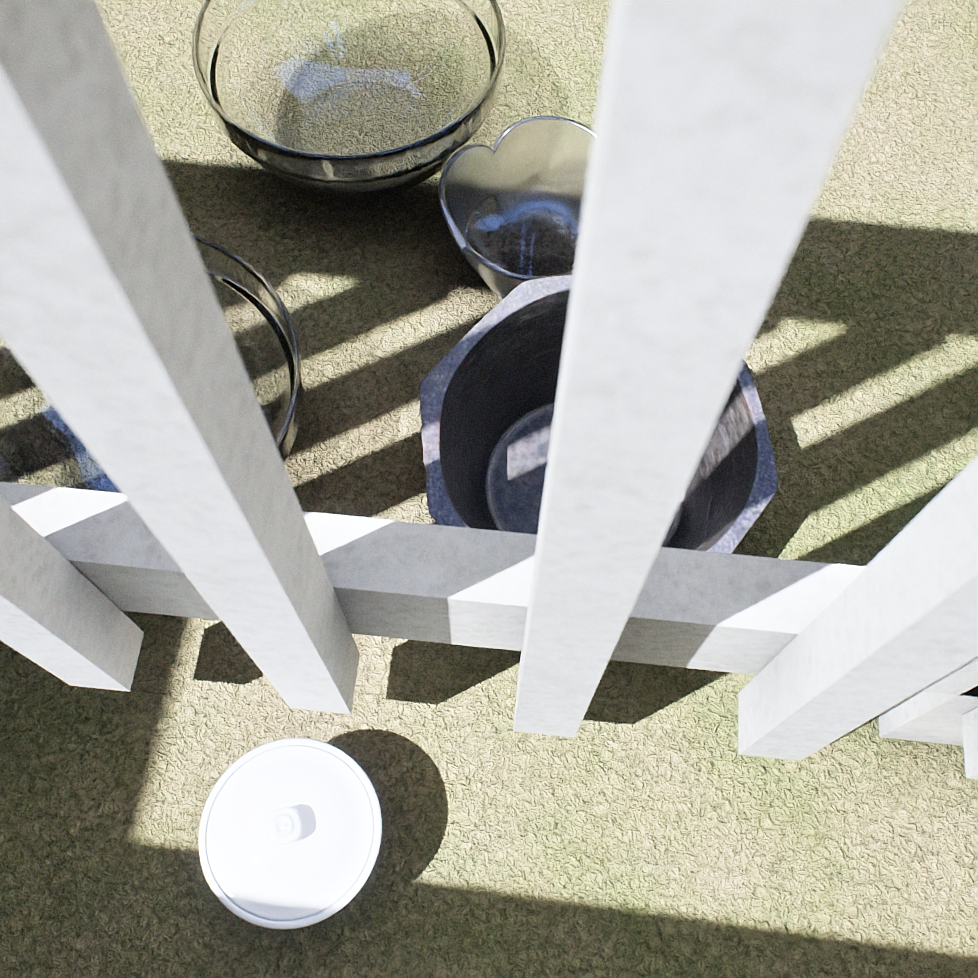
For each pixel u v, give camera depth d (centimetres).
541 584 34.9
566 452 25.6
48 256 20.1
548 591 35.5
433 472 63.6
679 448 24.9
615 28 15.7
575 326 20.6
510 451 73.3
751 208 16.9
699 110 15.1
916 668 39.5
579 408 23.5
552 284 68.6
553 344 71.5
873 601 38.7
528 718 54.9
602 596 35.4
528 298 68.1
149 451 28.1
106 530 50.1
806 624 48.7
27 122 16.7
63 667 54.8
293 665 49.2
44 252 20.0
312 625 44.7
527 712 53.6
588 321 20.3
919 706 60.6
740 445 66.3
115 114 19.9
